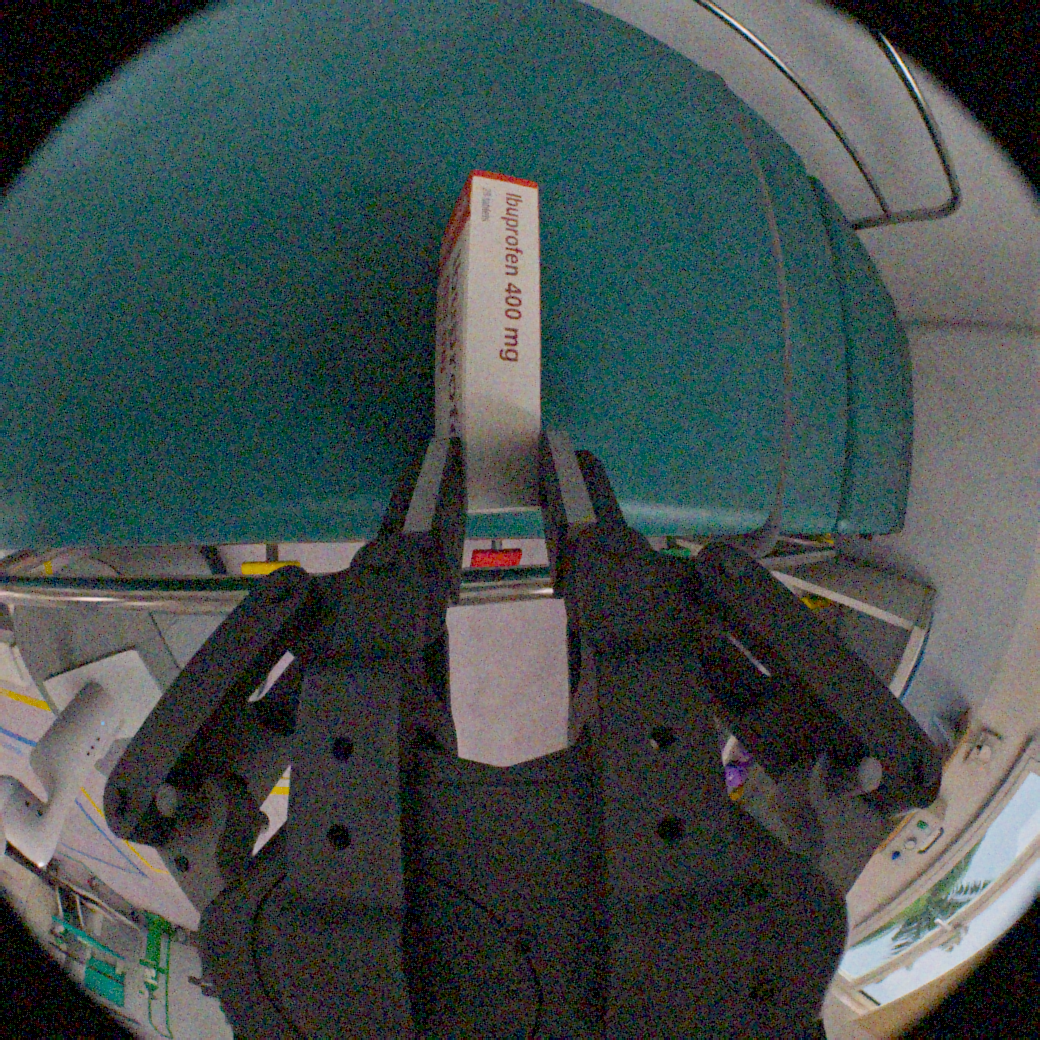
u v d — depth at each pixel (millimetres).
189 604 138
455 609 810
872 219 217
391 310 104
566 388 137
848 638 834
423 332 111
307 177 71
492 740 956
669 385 156
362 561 52
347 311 98
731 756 768
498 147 93
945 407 461
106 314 52
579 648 62
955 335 349
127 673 288
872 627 751
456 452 80
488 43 56
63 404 52
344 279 94
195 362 80
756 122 131
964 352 340
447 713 55
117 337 59
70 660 234
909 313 454
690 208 135
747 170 142
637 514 169
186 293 69
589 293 129
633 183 119
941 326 386
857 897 421
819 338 212
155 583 130
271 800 722
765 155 145
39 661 190
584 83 85
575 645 63
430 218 97
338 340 100
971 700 359
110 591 113
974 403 359
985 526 381
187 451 87
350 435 111
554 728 1040
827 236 222
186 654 371
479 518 140
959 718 382
